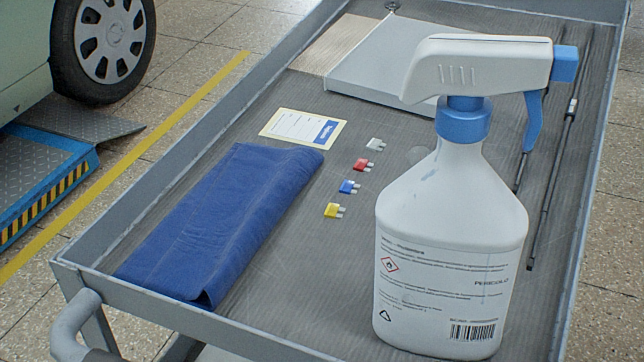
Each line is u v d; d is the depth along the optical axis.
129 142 2.258
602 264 1.741
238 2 3.138
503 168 0.692
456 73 0.364
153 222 0.645
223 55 2.726
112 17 2.305
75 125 2.227
